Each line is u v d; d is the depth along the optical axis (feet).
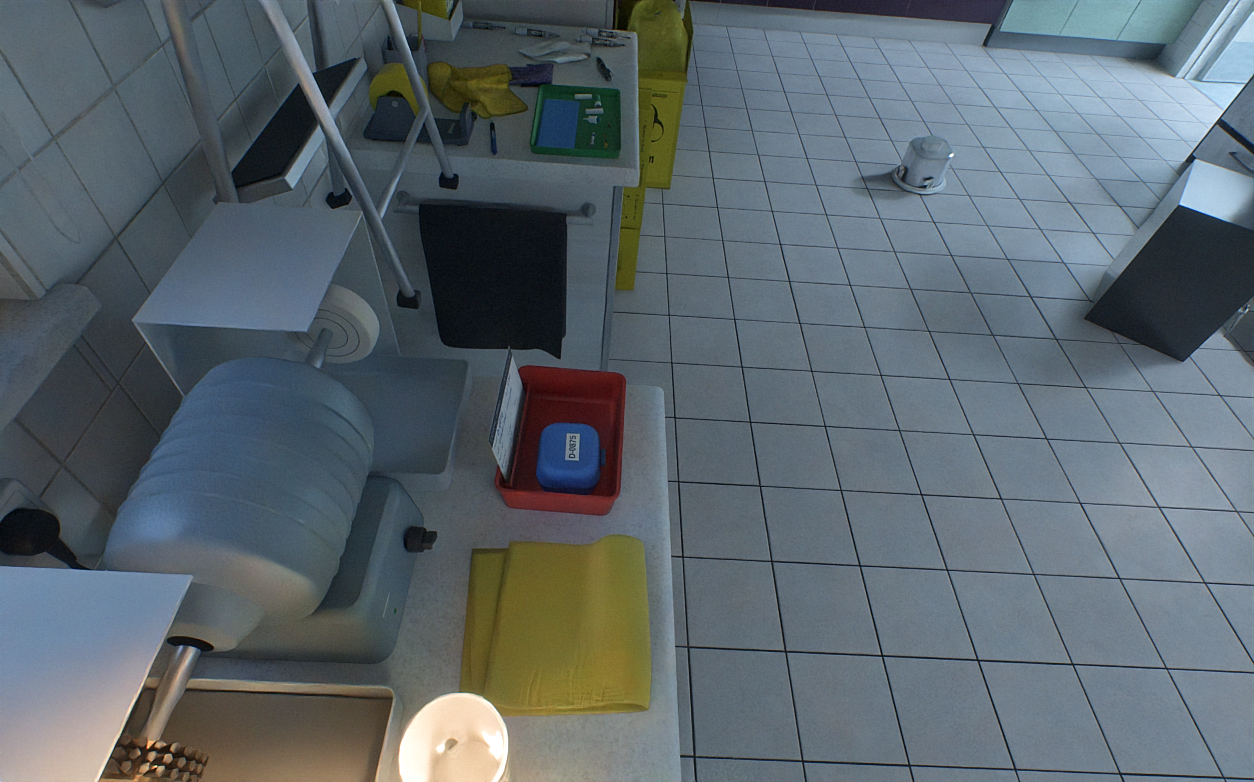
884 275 8.556
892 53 13.467
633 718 2.061
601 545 2.322
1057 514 6.279
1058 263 8.983
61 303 1.929
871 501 6.237
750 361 7.362
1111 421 7.118
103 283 2.180
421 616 2.228
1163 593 5.802
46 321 1.878
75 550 2.123
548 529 2.475
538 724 2.032
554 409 2.842
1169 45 13.817
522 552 2.360
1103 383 7.497
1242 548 6.163
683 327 7.658
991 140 11.230
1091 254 9.177
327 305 2.166
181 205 2.565
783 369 7.319
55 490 2.030
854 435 6.756
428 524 2.456
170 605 1.346
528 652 2.134
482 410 2.830
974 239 9.234
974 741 4.898
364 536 2.064
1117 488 6.528
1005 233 9.384
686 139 10.576
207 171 2.721
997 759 4.827
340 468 1.804
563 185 4.321
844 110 11.620
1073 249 9.229
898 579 5.724
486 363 5.652
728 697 4.988
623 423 2.612
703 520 5.984
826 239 9.002
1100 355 7.806
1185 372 7.708
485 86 4.697
